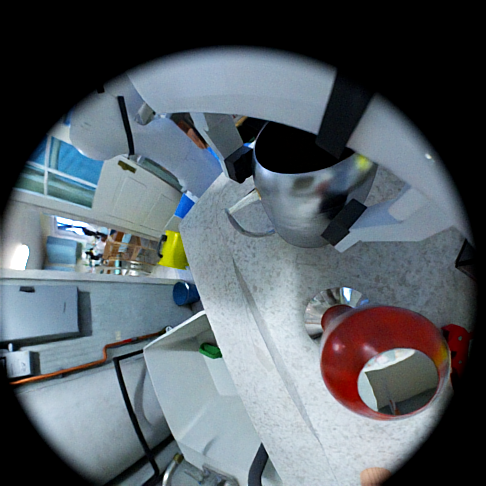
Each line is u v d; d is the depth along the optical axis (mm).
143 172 922
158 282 1390
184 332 463
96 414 302
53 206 706
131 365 569
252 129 847
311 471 98
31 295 440
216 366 672
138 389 465
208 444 340
